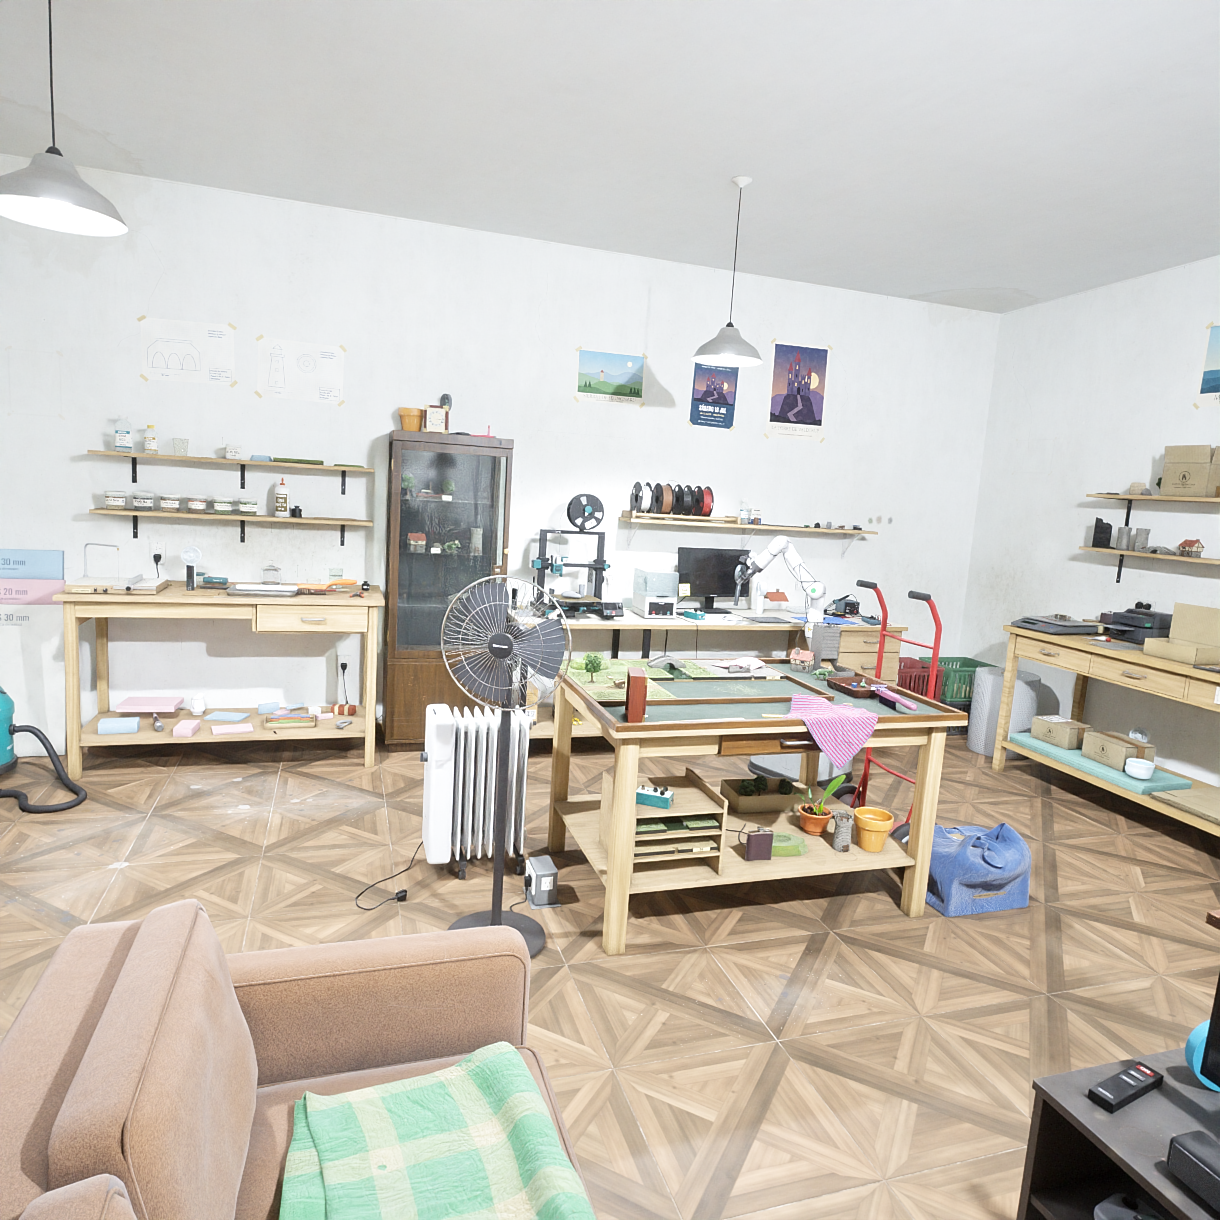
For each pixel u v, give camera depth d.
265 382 4.266
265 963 1.472
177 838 3.254
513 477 4.742
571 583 4.948
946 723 2.849
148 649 4.287
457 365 4.551
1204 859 3.699
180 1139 0.945
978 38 2.470
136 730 3.928
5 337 3.893
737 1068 2.153
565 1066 2.119
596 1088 2.049
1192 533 4.318
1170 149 3.104
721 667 3.389
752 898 3.069
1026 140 3.097
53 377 3.976
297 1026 1.452
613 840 2.590
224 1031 1.192
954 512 5.737
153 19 2.618
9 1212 0.807
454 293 4.488
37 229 3.867
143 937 1.220
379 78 2.908
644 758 4.590
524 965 1.591
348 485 4.470
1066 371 5.087
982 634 5.715
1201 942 2.959
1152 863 3.618
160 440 4.158
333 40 2.680
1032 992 2.582
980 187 3.547
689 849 2.725
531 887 2.913
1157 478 4.508
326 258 4.266
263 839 3.294
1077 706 4.875
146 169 3.877
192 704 4.217
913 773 4.634
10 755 3.712
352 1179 1.212
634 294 4.798
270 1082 1.453
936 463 5.628
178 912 1.278
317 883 2.972
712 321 4.972
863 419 5.398
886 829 2.989
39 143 3.645
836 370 5.282
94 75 3.002
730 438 5.126
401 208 4.209
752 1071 2.145
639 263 4.780
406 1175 1.224
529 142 3.355
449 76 2.867
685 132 3.189
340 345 4.349
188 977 1.154
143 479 4.161
